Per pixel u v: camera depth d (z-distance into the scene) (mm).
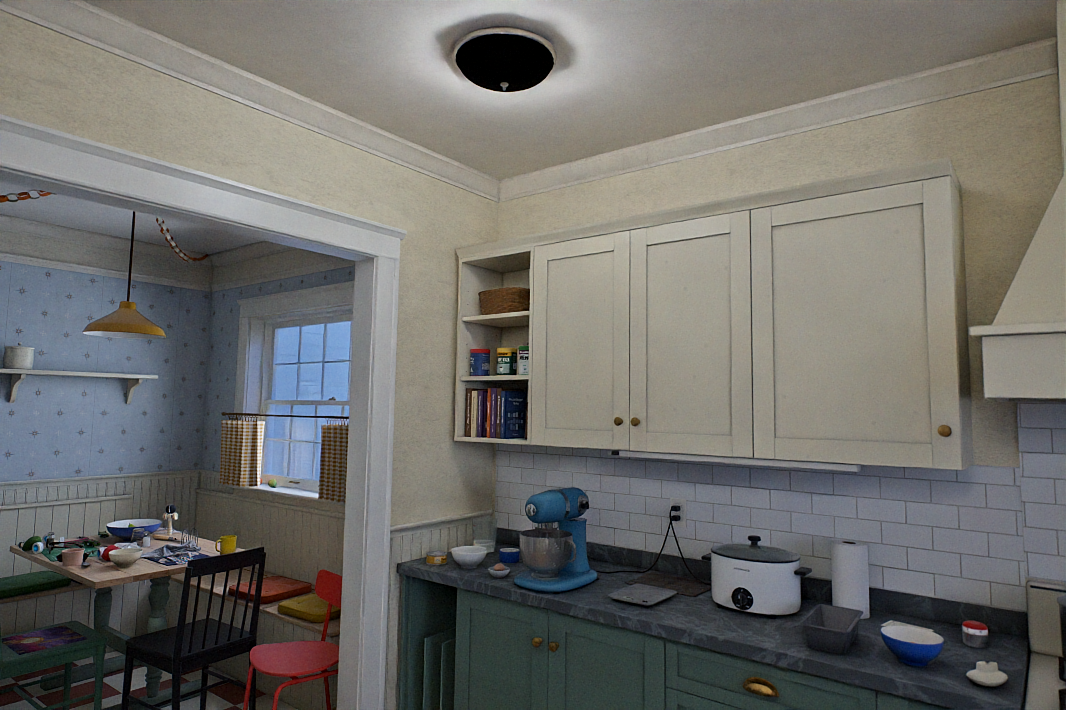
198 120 2273
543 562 2426
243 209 2365
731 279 2346
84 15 1971
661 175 2925
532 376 2850
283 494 4397
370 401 2788
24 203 3963
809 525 2429
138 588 4361
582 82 2382
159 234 4635
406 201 2997
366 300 2848
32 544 3666
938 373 1943
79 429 4539
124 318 3492
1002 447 2109
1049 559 2010
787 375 2210
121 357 4761
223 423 4760
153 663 3058
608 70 2295
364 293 2860
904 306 2017
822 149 2517
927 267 1982
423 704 2753
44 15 1915
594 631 2261
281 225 2479
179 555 3582
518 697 2440
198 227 4433
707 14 1964
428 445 3040
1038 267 1752
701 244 2434
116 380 4729
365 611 2705
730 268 2360
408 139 2914
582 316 2728
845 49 2142
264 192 2409
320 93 2499
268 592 3823
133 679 3842
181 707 3497
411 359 2981
